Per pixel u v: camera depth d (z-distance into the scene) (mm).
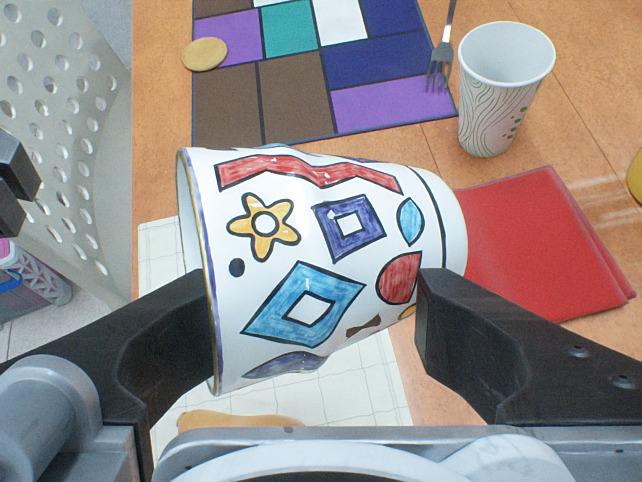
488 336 118
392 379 411
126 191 881
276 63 608
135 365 112
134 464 82
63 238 659
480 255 440
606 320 413
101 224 803
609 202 466
